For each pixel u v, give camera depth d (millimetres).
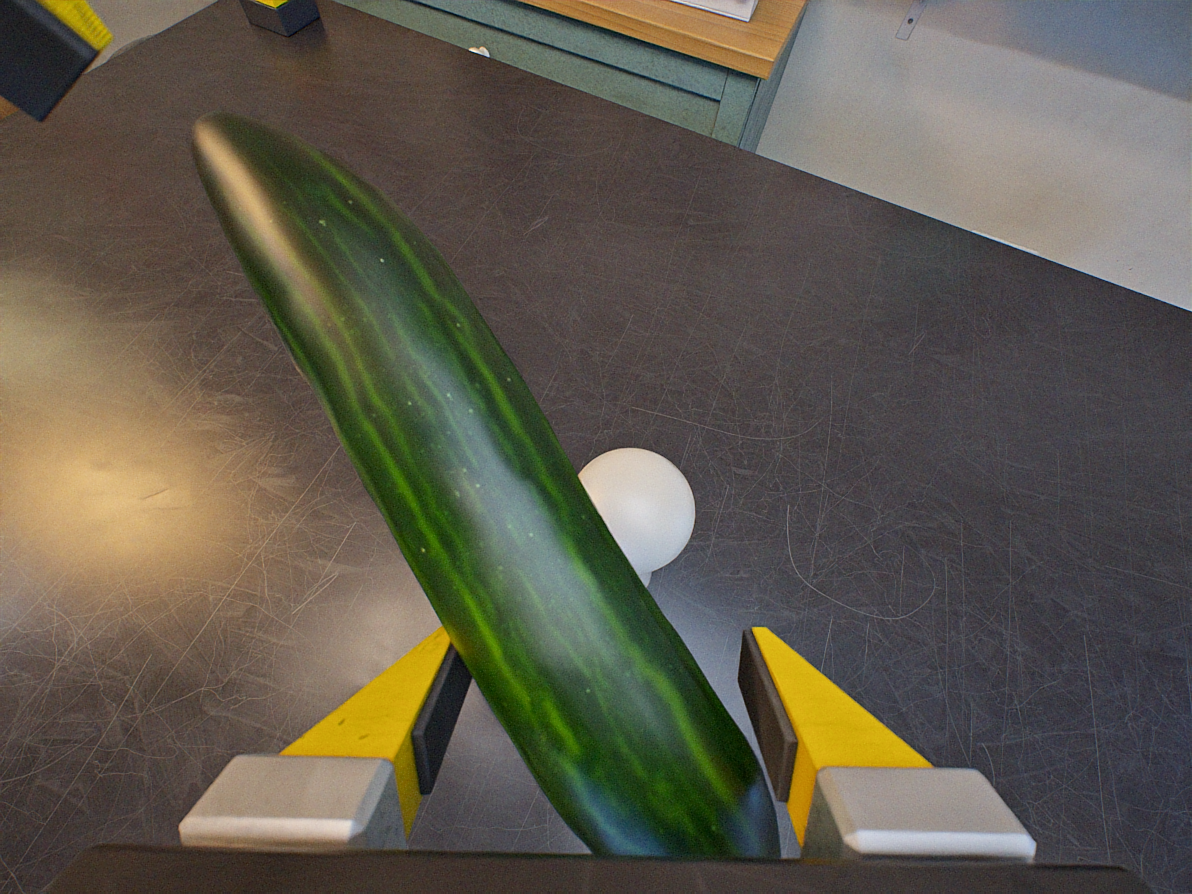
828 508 432
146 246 505
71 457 405
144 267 494
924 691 373
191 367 449
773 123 1077
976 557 422
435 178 579
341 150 589
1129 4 749
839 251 574
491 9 735
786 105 1039
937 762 353
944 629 394
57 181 535
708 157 632
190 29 673
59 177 538
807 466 449
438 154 598
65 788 312
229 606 365
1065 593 414
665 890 51
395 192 564
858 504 436
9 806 307
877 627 391
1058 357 527
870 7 866
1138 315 562
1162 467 475
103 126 578
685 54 672
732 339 506
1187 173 875
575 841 319
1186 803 353
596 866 53
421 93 648
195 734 329
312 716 338
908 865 53
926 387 497
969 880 52
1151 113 833
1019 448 473
